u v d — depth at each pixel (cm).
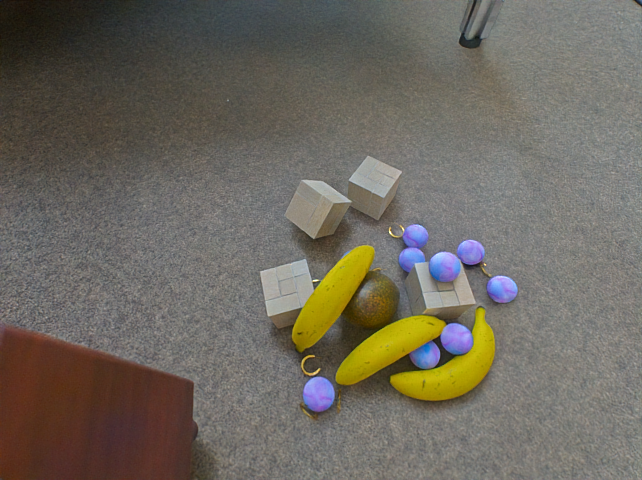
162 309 43.5
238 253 47.8
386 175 47.6
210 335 41.7
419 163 56.6
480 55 73.1
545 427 36.3
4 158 58.0
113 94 67.2
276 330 42.0
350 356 36.7
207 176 55.5
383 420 36.6
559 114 62.7
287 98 66.1
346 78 69.4
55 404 14.4
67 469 14.6
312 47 75.6
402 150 58.2
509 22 79.9
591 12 81.3
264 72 70.7
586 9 82.0
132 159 57.8
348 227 49.9
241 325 42.3
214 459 35.0
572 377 38.8
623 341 40.9
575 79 68.1
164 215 51.4
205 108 64.7
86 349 16.8
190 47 76.0
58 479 14.1
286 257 47.4
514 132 60.3
